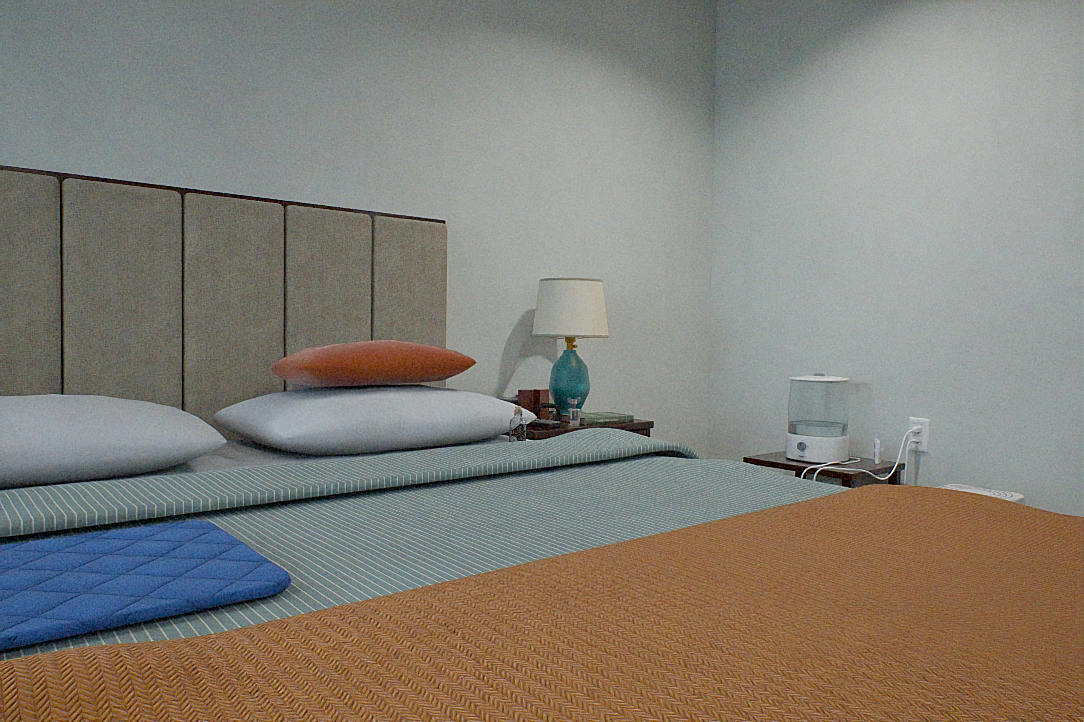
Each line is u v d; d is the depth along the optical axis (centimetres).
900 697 51.0
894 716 48.4
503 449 146.3
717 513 108.6
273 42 208.2
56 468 130.5
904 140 265.0
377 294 224.2
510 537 94.1
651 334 307.5
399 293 228.6
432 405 179.7
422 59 237.3
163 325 187.8
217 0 198.7
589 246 284.5
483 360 255.9
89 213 177.0
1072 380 227.1
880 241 271.9
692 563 80.2
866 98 275.4
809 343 294.0
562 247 276.1
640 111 299.1
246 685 50.9
